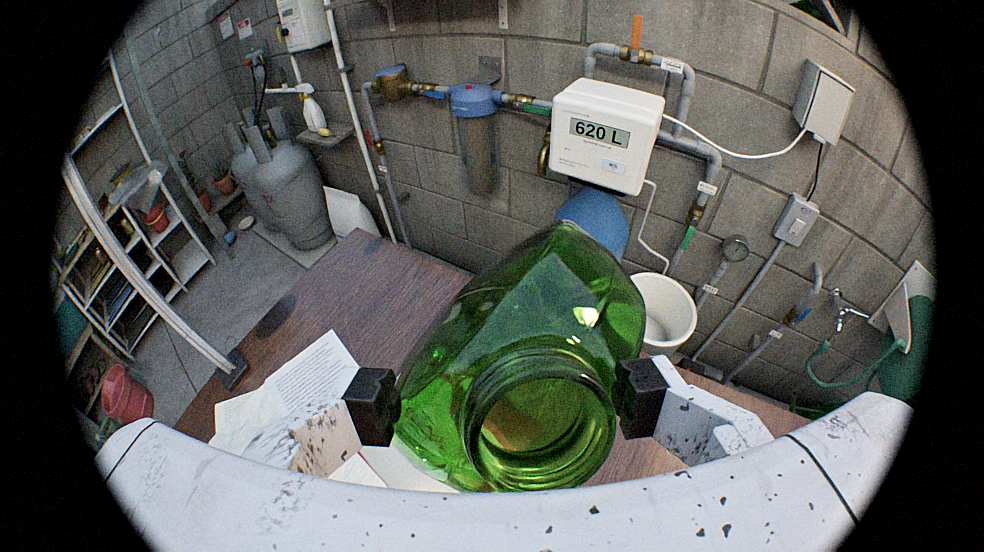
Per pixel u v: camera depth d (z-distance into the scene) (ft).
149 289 0.909
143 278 0.872
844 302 1.941
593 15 1.833
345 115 3.963
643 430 0.256
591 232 2.140
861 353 1.997
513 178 3.328
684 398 0.223
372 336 1.631
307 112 3.702
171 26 3.037
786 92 1.415
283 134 4.411
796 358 2.676
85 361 3.020
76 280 2.776
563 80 2.329
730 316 2.836
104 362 3.268
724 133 1.908
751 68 1.477
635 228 2.944
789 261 2.163
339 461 0.243
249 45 3.843
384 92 2.837
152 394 3.442
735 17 1.304
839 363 2.280
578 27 1.953
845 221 1.600
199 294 4.936
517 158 3.121
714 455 0.173
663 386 0.242
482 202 3.820
